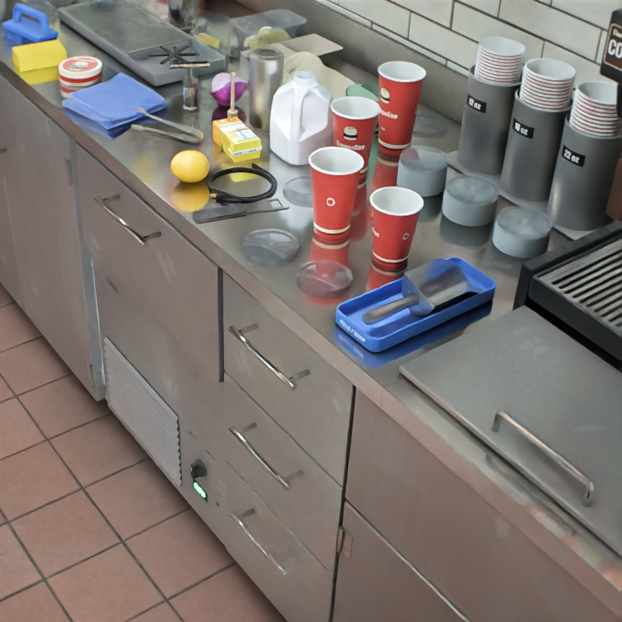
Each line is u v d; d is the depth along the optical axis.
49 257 2.392
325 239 1.660
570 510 1.188
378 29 2.175
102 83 2.068
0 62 2.217
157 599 2.134
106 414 2.596
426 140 1.967
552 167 1.749
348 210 1.633
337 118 1.754
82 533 2.270
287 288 1.544
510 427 1.294
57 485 2.385
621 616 1.116
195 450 2.072
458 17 1.960
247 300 1.617
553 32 1.776
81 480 2.401
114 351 2.258
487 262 1.627
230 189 1.778
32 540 2.245
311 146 1.839
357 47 2.221
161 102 2.011
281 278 1.565
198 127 1.969
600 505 1.189
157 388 2.130
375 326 1.470
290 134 1.815
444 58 2.040
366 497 1.523
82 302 2.300
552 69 1.722
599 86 1.643
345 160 1.645
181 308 1.840
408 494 1.419
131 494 2.374
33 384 2.671
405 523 1.454
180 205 1.727
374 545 1.551
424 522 1.410
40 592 2.130
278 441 1.704
